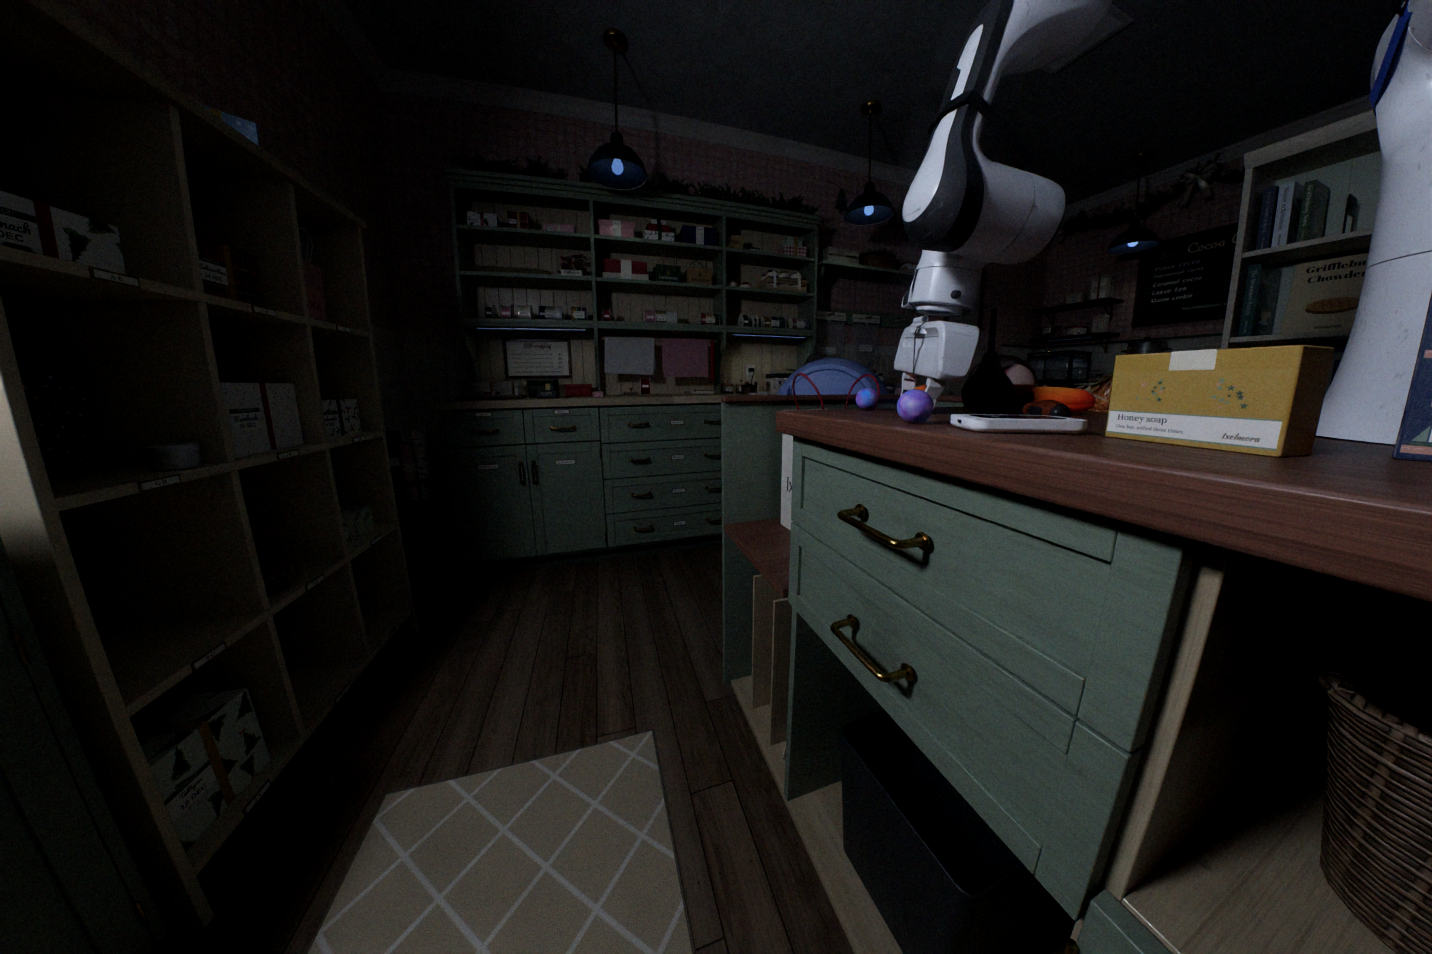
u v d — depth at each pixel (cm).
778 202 241.1
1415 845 16.7
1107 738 21.8
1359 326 25.8
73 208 58.1
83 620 46.9
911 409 37.3
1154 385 24.8
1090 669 22.4
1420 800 16.5
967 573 31.7
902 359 60.7
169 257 63.6
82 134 56.9
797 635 67.0
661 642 139.8
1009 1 33.3
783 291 248.2
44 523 43.7
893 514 40.2
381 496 130.8
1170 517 17.3
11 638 39.0
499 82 194.4
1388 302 23.8
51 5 42.8
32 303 58.1
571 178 220.6
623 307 240.6
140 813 51.4
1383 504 11.6
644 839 74.8
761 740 87.6
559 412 182.1
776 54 181.4
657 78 196.6
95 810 44.5
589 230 227.1
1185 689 19.4
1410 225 22.6
